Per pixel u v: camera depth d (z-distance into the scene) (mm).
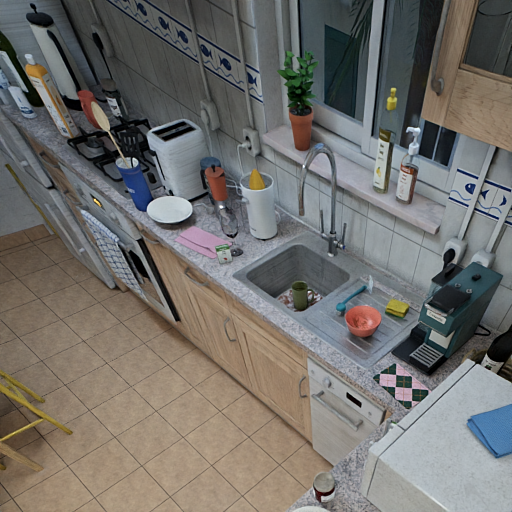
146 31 1720
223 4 1379
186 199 1712
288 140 1510
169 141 1572
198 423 2262
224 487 2041
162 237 1609
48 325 2661
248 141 1578
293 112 1414
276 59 1432
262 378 1920
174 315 2236
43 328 2645
